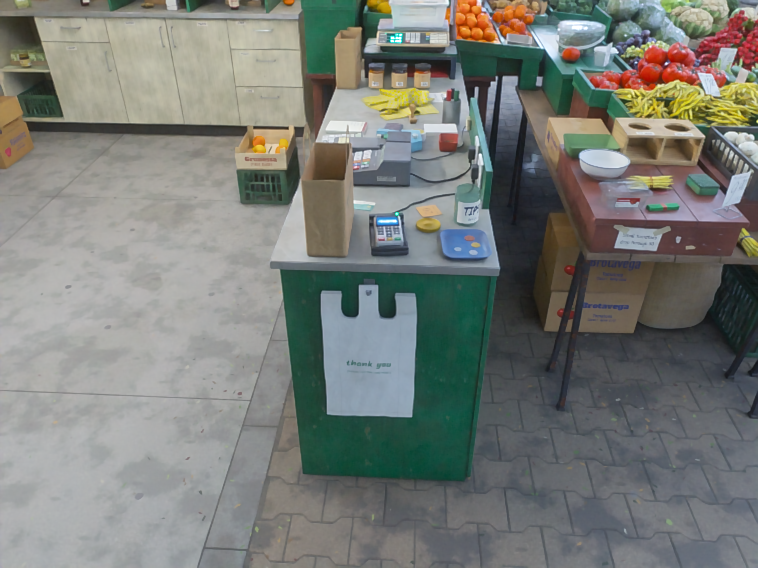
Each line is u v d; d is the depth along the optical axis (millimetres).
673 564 1842
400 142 2039
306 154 4432
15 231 3501
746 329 2551
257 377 2509
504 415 2337
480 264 1588
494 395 2425
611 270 2559
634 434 2260
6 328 2770
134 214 3672
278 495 2040
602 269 2561
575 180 2079
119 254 3296
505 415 2337
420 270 1594
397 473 2080
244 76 4403
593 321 2713
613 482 2085
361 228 1745
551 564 1840
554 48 3247
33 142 4617
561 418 2325
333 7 3106
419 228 1730
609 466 2142
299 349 1786
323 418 1946
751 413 2321
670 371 2542
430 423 1933
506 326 2787
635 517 1973
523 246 3371
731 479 2096
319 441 2009
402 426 1948
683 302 2656
